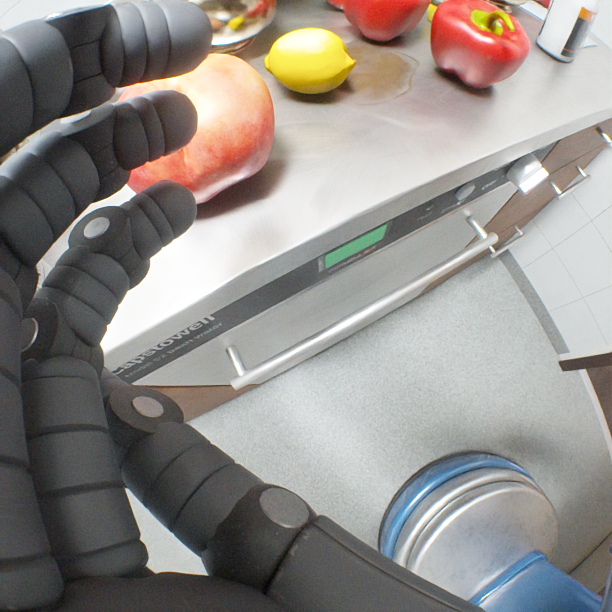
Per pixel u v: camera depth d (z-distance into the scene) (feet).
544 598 1.088
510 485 2.025
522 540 1.798
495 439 2.903
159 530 2.956
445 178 0.571
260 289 0.773
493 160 0.598
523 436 2.858
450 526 1.964
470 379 3.133
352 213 0.548
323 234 0.548
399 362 3.281
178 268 0.554
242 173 0.473
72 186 0.166
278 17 0.814
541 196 1.703
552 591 1.095
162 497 0.190
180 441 0.227
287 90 0.668
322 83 0.566
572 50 0.592
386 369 3.276
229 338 1.025
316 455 3.094
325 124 0.619
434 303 3.418
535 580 1.359
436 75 0.650
